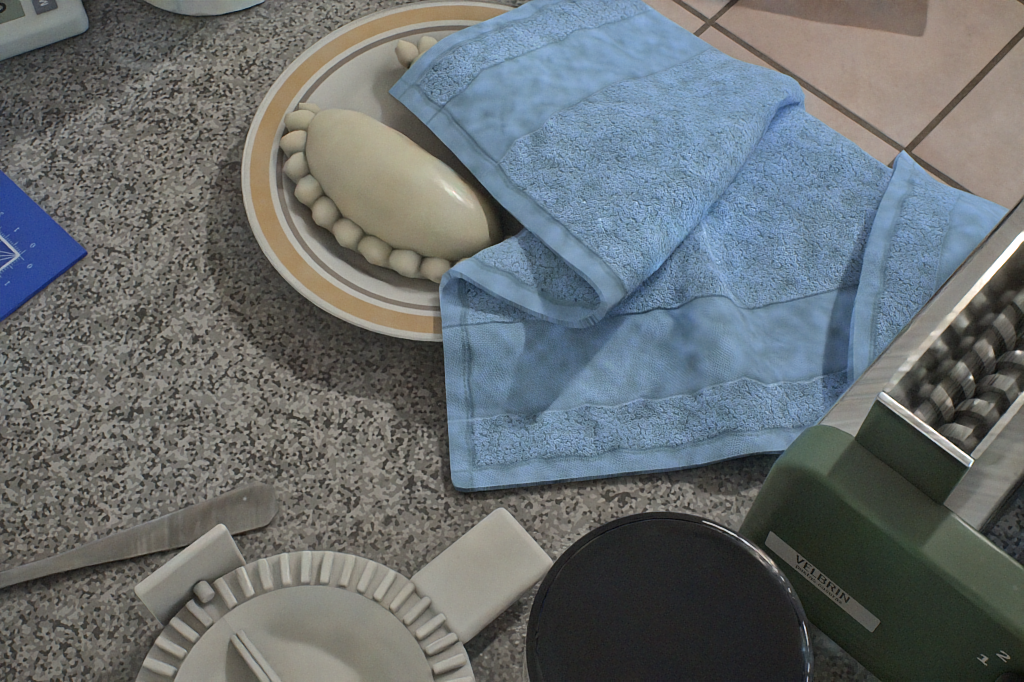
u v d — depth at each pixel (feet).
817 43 6.006
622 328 1.854
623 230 1.808
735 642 1.257
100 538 1.762
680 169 1.864
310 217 1.960
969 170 5.647
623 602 1.277
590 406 1.828
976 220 1.897
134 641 1.693
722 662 1.247
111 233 2.003
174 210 2.022
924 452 1.306
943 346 1.378
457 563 1.669
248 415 1.849
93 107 2.123
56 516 1.779
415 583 1.658
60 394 1.869
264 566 1.665
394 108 2.081
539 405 1.824
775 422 1.790
